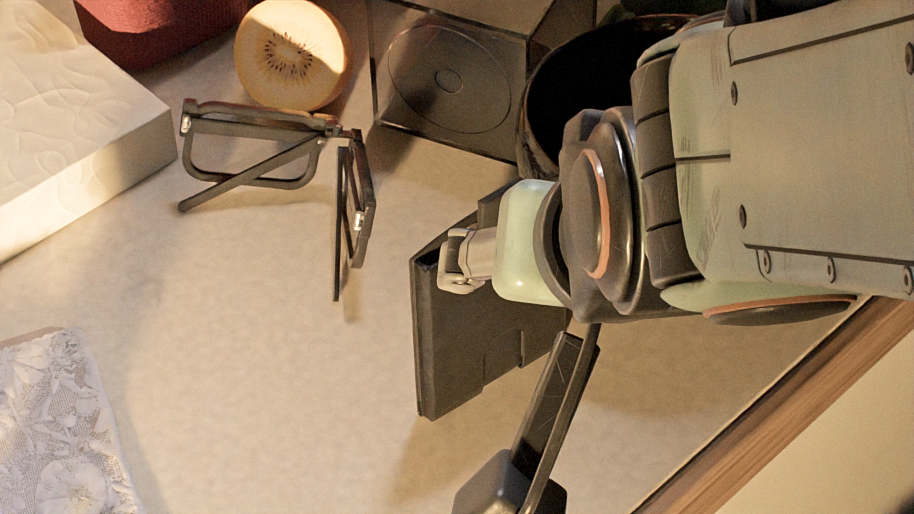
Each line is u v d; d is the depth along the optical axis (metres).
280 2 0.874
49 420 0.769
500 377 0.782
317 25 0.867
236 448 0.760
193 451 0.760
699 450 0.755
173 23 0.900
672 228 0.392
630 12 0.901
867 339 0.794
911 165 0.259
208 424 0.769
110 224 0.846
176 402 0.777
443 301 0.718
